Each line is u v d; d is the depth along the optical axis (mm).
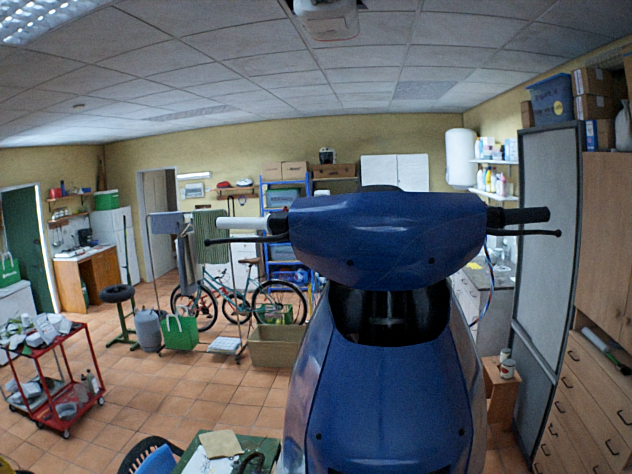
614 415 1120
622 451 977
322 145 6022
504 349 2575
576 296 1649
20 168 4404
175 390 3323
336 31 1348
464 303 3691
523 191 2510
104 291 4115
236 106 4363
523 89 3058
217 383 3480
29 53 1355
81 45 1503
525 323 2457
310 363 592
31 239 4069
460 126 5662
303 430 524
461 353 540
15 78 1625
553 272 1980
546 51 1951
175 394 3253
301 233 612
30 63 1492
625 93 1486
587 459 1244
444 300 680
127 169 6555
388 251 562
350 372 510
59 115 3040
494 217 659
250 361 3922
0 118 2415
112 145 6512
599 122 1378
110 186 6671
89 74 2033
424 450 439
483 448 578
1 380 3020
